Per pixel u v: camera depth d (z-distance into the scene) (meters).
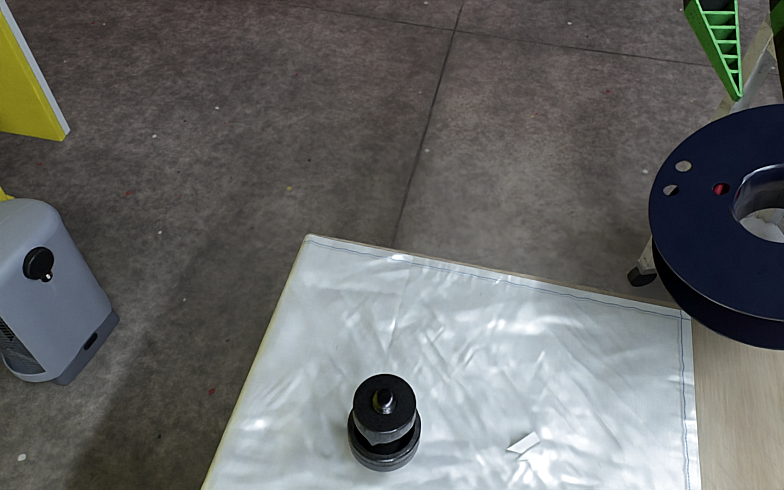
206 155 2.079
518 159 2.106
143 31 2.445
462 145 2.139
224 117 2.186
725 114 1.348
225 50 2.397
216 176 2.027
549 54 2.434
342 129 2.170
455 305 0.695
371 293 0.701
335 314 0.684
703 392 0.645
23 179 1.996
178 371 1.632
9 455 1.504
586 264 1.861
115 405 1.577
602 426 0.619
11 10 2.488
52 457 1.503
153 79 2.288
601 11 2.600
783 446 0.616
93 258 1.830
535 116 2.231
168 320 1.718
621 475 0.593
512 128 2.193
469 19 2.553
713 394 0.644
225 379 1.622
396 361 0.653
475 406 0.627
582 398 0.635
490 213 1.967
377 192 2.006
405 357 0.656
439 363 0.653
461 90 2.303
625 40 2.492
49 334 1.486
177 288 1.778
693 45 2.479
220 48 2.403
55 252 1.420
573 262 1.864
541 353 0.663
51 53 2.351
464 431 0.612
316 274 0.714
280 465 0.590
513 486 0.584
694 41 2.494
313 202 1.975
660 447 0.609
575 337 0.675
